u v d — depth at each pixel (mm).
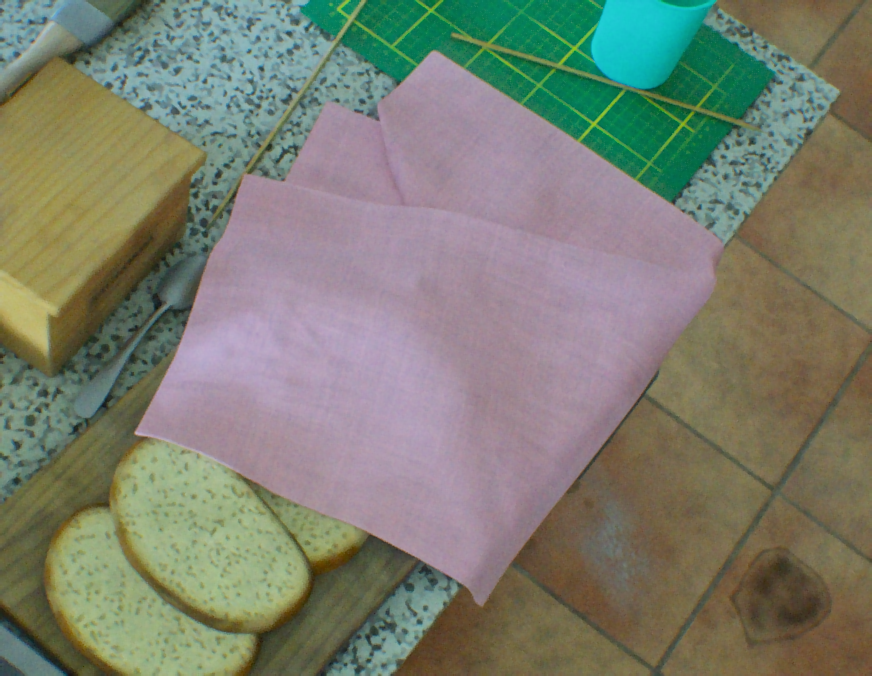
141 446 855
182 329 954
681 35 1068
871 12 2523
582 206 1058
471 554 912
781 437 2075
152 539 830
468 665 1828
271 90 1060
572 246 1019
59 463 873
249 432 885
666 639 1895
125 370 933
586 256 1015
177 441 855
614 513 1968
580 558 1927
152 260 960
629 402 1019
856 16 2511
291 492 870
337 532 870
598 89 1115
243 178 1006
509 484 931
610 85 1120
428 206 1024
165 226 944
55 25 1038
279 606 826
